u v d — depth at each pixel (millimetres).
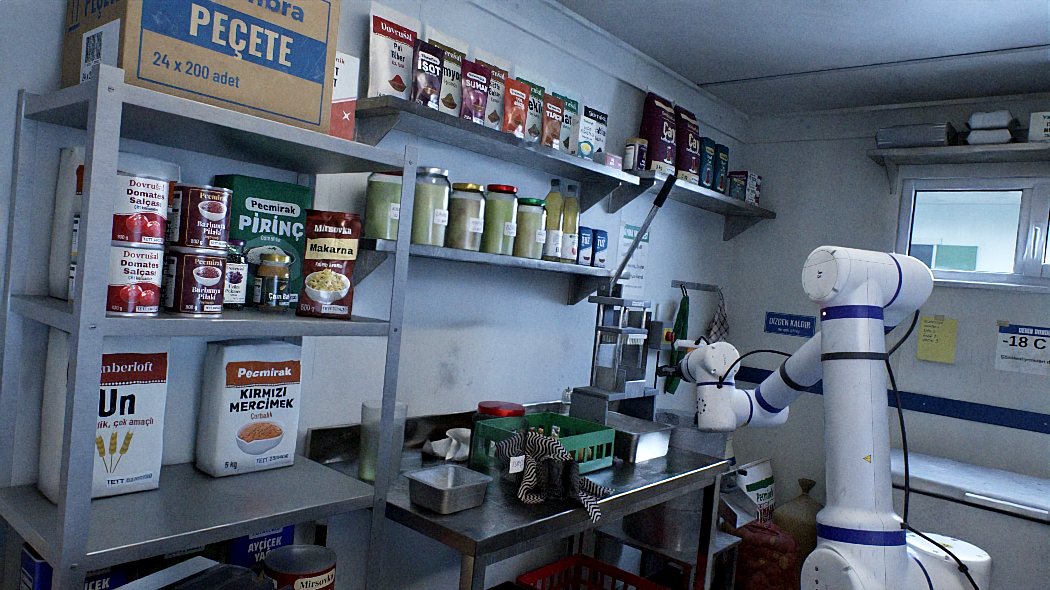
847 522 1318
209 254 1273
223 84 1279
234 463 1590
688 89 3335
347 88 1615
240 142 1401
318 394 1936
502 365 2506
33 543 1196
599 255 2670
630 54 2939
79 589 1122
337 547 2032
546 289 2656
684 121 3065
